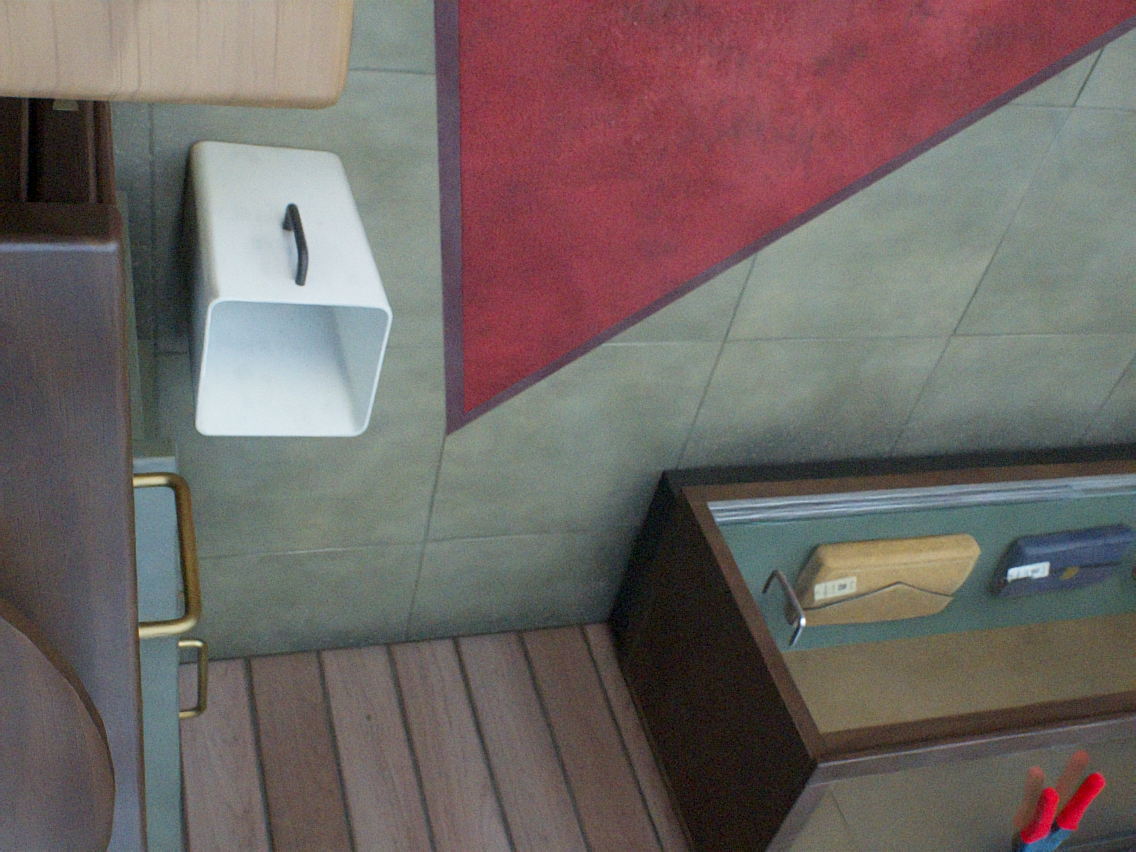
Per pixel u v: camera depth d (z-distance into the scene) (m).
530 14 1.153
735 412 1.630
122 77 0.190
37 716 0.401
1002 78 1.355
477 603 1.768
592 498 1.674
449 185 1.264
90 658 0.465
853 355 1.615
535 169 1.275
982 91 1.360
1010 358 1.706
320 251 1.068
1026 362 1.722
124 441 0.397
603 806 1.648
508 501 1.632
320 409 1.139
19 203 0.349
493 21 1.148
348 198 1.145
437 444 1.523
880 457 1.784
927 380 1.694
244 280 1.009
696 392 1.583
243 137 1.168
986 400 1.757
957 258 1.540
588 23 1.176
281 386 1.147
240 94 0.197
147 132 1.139
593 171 1.296
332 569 1.633
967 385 1.722
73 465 0.397
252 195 1.106
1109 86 1.411
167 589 0.968
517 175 1.274
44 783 0.427
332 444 1.475
